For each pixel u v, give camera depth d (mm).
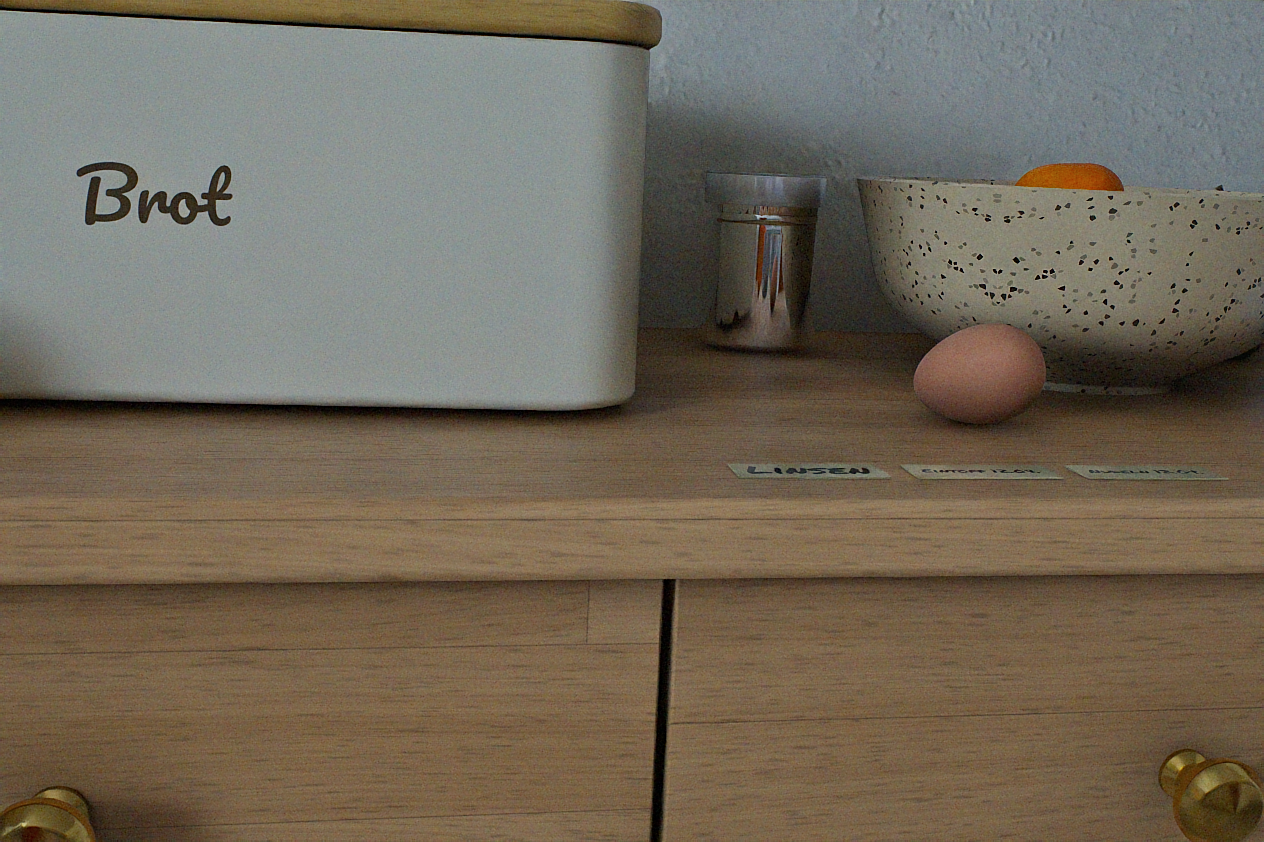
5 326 510
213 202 509
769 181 731
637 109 531
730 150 849
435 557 420
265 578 414
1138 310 607
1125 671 493
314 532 412
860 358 752
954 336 569
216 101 502
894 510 442
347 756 452
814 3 839
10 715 431
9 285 507
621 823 473
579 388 539
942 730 486
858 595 470
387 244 519
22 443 467
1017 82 870
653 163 843
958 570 450
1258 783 477
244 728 444
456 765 459
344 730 450
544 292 530
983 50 862
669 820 476
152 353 518
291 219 514
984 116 871
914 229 652
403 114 510
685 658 464
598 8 507
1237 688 502
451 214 520
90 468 437
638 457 487
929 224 641
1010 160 880
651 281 858
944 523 445
